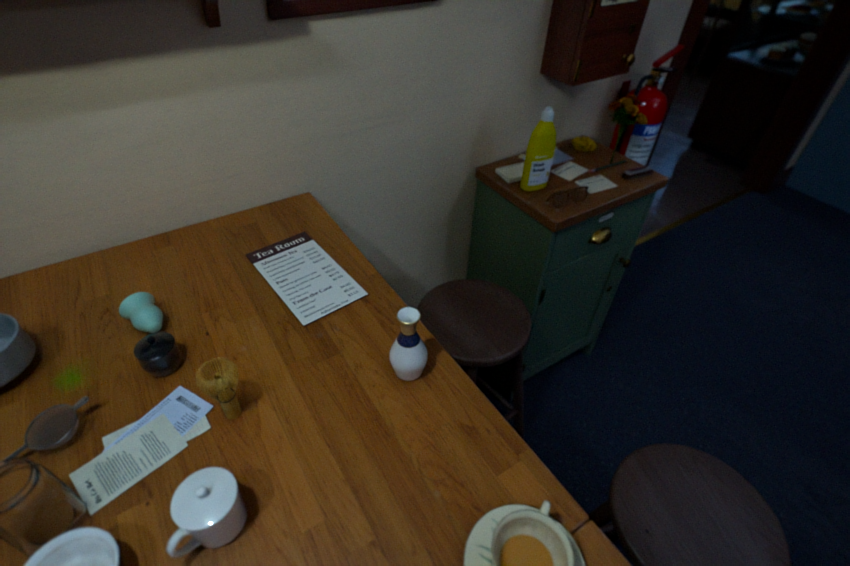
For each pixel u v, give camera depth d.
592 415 1.793
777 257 2.551
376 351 0.803
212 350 0.797
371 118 1.183
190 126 0.967
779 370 1.974
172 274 0.939
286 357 0.789
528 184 1.344
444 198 1.490
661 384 1.908
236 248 1.005
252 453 0.661
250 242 1.022
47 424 0.679
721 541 0.840
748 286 2.368
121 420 0.695
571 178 1.422
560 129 1.599
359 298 0.897
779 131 2.846
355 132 1.181
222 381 0.628
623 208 1.428
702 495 0.900
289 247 1.008
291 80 1.023
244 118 1.016
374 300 0.896
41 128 0.837
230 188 1.090
